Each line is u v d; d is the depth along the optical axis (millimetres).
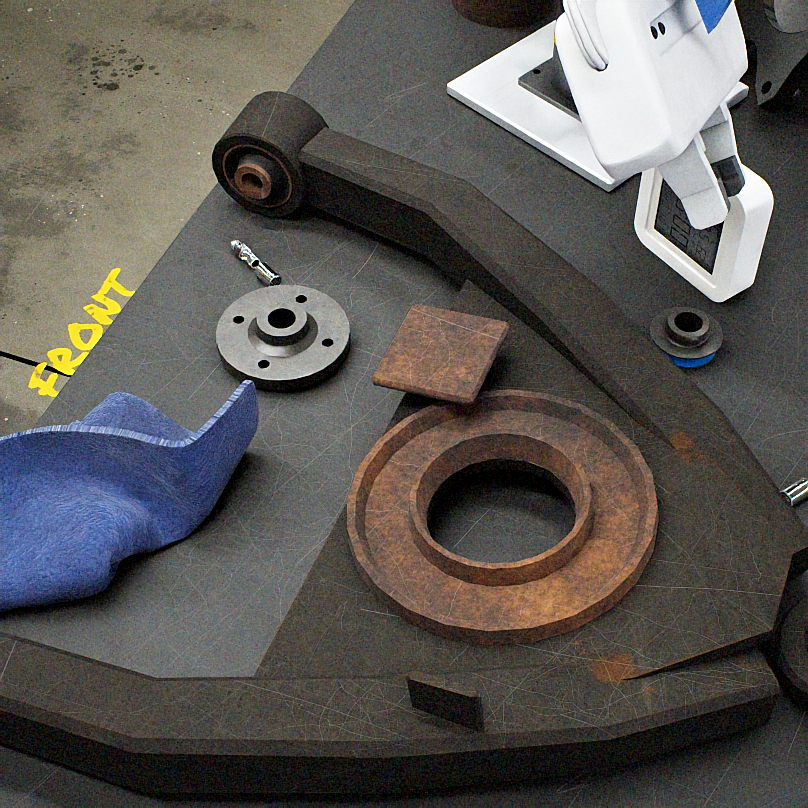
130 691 588
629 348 728
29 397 1892
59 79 2365
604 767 605
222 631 670
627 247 849
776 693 611
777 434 751
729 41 724
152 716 580
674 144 592
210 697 587
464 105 942
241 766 581
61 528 675
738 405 765
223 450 695
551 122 915
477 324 731
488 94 935
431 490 685
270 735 576
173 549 702
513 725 585
